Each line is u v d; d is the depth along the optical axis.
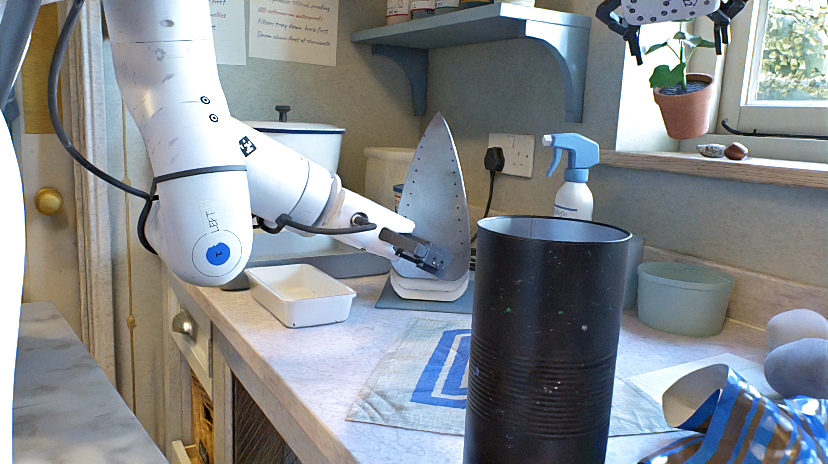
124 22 0.512
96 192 1.290
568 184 1.029
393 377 0.663
